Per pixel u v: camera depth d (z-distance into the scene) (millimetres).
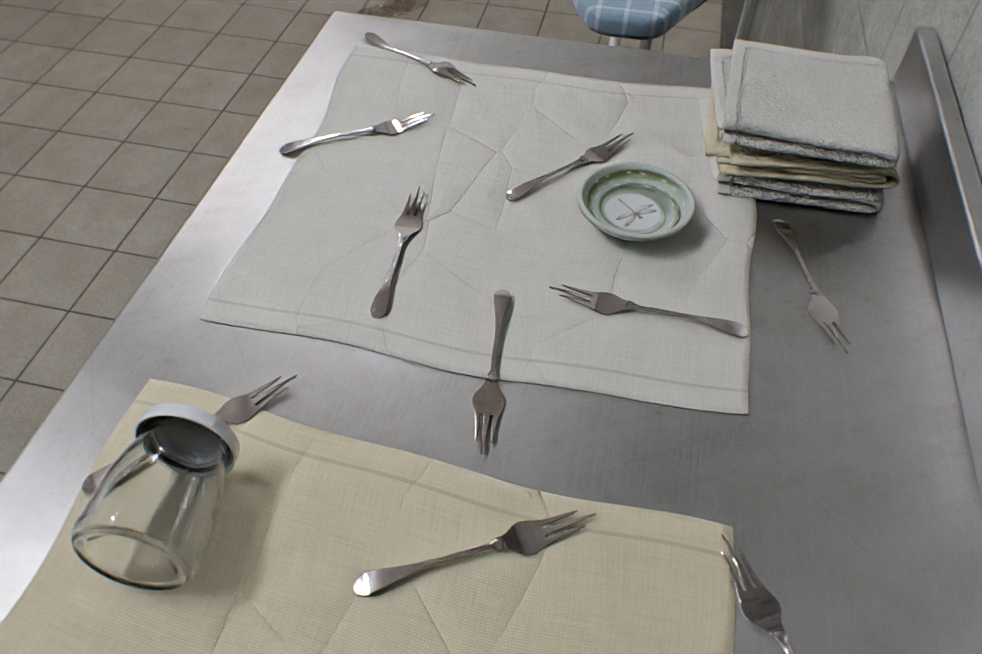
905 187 713
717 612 457
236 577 469
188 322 601
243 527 490
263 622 452
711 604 460
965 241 592
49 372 1685
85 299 1824
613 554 480
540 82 820
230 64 2487
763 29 1938
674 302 618
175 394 556
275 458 522
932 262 645
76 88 2393
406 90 809
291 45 2565
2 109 2318
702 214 686
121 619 452
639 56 856
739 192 696
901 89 794
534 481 514
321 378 567
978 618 457
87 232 1973
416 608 458
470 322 602
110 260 1909
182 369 571
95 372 569
